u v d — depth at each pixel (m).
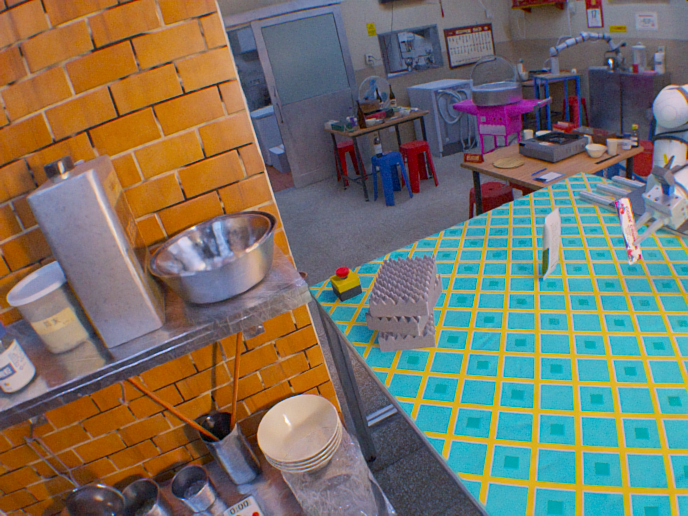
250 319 0.557
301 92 4.823
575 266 1.085
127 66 0.561
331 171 5.344
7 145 0.528
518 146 2.555
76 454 0.761
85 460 0.773
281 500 0.776
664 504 0.495
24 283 0.563
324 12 4.527
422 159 4.406
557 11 4.714
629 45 4.003
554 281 1.053
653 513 0.491
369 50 4.965
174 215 0.677
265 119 6.342
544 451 0.650
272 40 4.455
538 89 4.673
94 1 0.504
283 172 6.148
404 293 0.925
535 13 5.062
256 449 0.905
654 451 0.575
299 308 0.842
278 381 0.889
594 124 4.576
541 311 0.965
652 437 0.598
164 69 0.585
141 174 0.632
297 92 4.804
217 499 0.803
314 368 0.914
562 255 1.147
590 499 0.549
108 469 0.803
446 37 5.254
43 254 0.609
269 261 0.600
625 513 0.509
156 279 0.613
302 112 4.921
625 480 0.554
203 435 0.801
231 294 0.565
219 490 0.822
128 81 0.571
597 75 4.224
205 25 0.582
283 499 0.778
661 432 0.599
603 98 4.290
